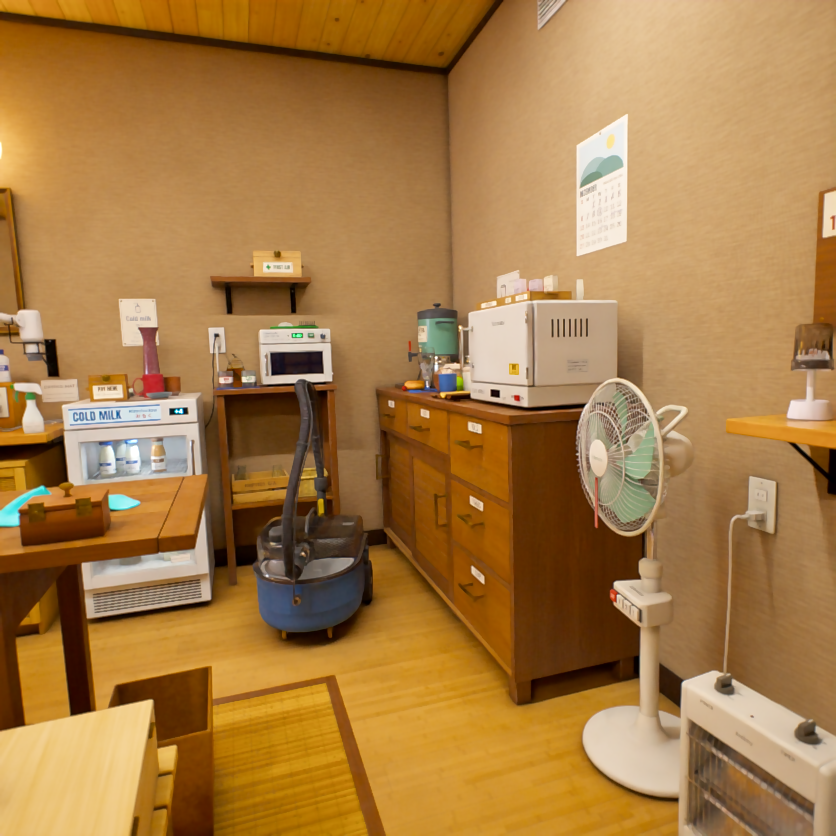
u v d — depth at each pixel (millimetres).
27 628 2161
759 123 1253
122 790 636
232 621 2209
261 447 2820
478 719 1573
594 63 1785
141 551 905
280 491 2630
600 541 1650
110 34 2459
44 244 2459
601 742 1417
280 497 2633
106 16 2386
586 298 1904
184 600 2307
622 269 1721
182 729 1387
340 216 2830
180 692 1382
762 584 1321
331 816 1259
